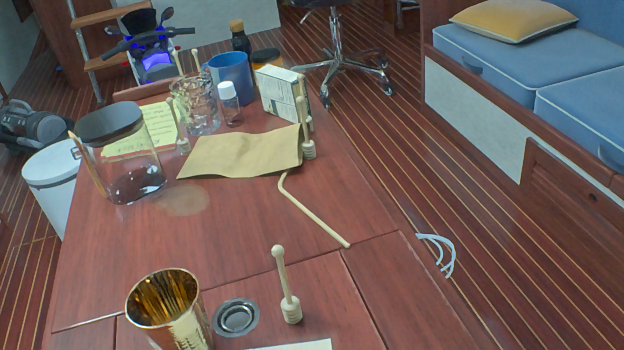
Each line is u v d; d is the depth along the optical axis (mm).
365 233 610
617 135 1200
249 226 655
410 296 519
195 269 602
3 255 1864
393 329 488
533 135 1501
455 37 1882
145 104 1042
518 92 1540
